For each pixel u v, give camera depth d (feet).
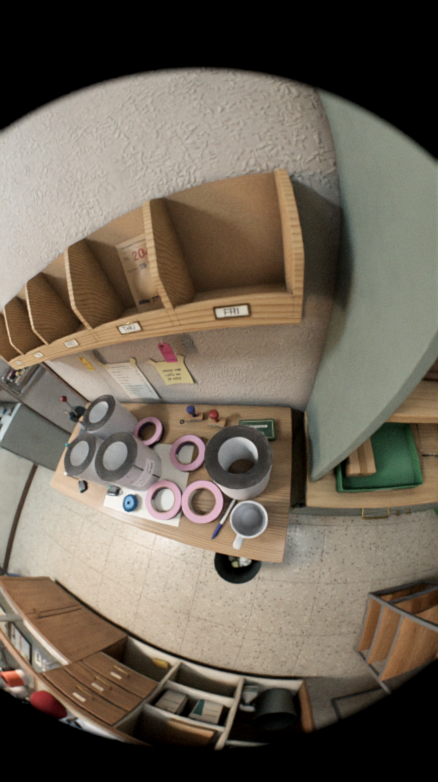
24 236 0.763
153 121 0.253
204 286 1.074
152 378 2.125
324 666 1.342
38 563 4.274
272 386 1.811
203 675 1.747
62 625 2.021
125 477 1.540
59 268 1.023
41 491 5.962
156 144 0.379
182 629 2.755
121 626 2.922
